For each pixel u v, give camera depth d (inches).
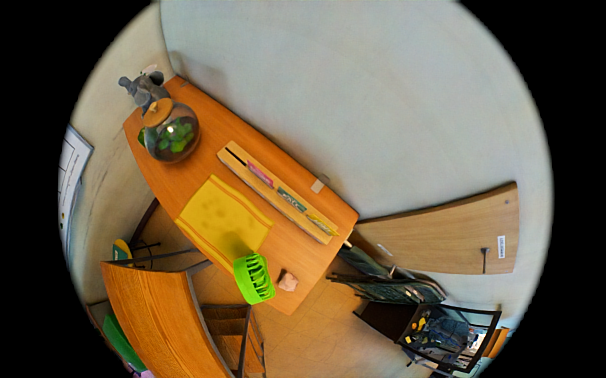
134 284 7.78
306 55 7.20
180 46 9.57
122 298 5.87
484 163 4.57
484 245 6.77
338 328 47.59
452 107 4.41
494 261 6.00
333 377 38.54
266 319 42.56
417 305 29.93
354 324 49.51
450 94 3.99
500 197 3.98
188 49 10.01
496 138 3.01
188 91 17.62
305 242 17.47
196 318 10.19
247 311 36.68
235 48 8.59
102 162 10.92
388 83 6.08
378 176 12.66
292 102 11.74
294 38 6.29
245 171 15.69
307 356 40.89
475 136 4.25
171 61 13.90
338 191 19.29
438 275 17.89
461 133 4.94
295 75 9.11
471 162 5.40
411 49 3.61
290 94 11.05
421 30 2.32
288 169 19.04
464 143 5.14
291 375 35.68
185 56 11.58
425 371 46.22
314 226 16.30
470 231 7.66
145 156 13.65
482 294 10.27
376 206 16.39
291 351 40.37
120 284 6.51
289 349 40.52
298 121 13.40
